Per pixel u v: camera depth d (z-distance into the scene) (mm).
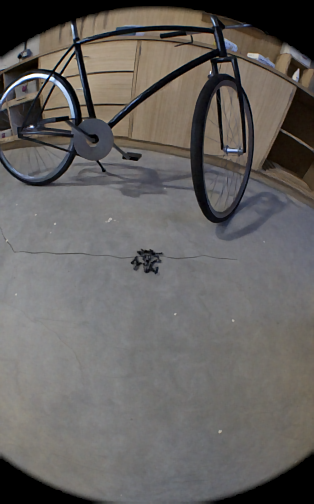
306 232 903
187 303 535
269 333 495
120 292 528
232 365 429
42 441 218
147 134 1037
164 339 462
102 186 833
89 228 659
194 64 331
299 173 1299
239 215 844
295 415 300
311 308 567
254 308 547
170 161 1103
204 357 440
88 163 977
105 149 598
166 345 453
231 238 731
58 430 257
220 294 566
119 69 636
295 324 519
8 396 271
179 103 812
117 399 348
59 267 545
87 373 377
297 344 470
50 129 598
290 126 956
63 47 421
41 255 560
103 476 185
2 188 777
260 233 789
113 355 418
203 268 619
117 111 904
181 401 361
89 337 436
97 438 268
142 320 487
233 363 432
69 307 475
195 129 369
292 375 399
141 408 341
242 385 390
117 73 661
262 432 283
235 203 811
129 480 187
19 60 526
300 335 492
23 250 560
